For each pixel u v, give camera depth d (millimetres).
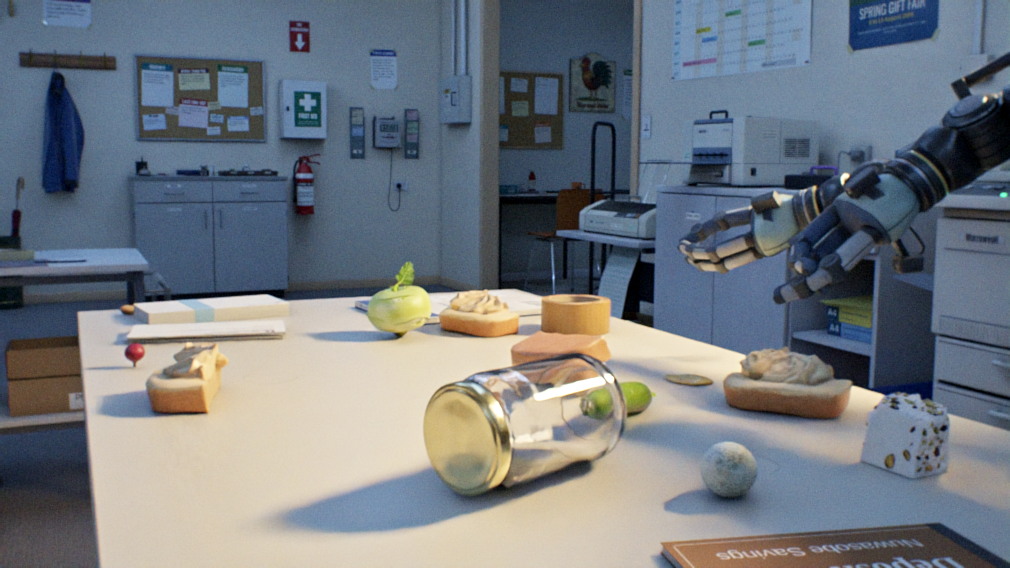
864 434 911
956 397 2491
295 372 1163
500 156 8031
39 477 3051
